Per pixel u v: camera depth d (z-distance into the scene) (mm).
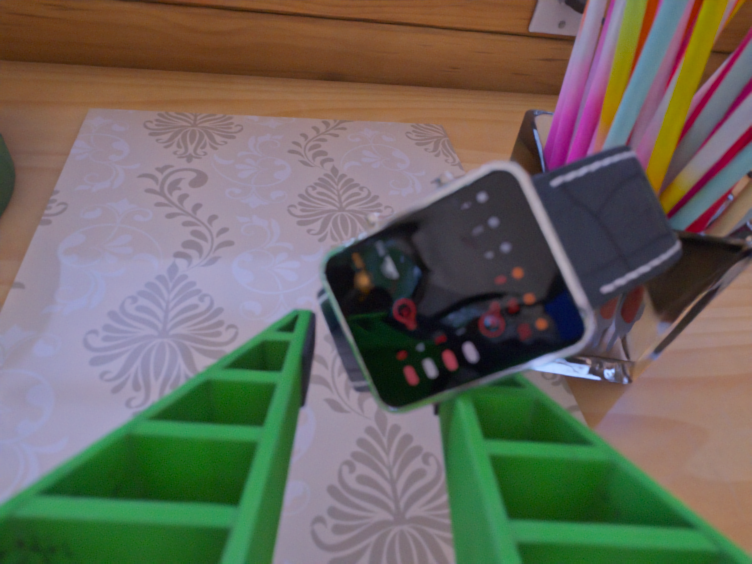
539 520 82
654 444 213
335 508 174
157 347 208
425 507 178
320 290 106
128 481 76
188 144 310
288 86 388
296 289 241
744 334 267
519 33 407
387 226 88
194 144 311
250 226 267
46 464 170
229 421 92
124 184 276
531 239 79
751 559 61
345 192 299
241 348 97
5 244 239
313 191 295
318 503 174
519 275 81
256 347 100
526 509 81
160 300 225
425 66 413
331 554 163
